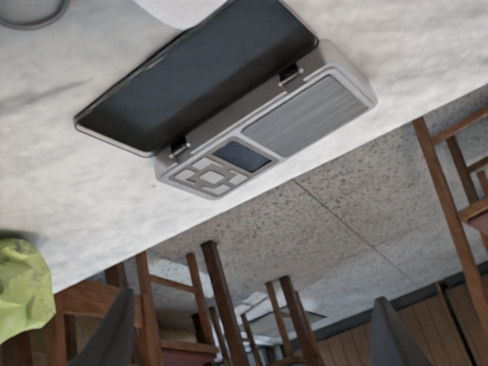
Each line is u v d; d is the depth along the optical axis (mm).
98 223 373
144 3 68
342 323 4405
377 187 2365
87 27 227
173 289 2771
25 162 294
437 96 349
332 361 4315
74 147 294
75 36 229
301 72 273
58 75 246
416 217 2823
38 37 224
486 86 1883
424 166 2311
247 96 288
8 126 266
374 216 2648
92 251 407
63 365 1275
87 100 265
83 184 327
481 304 1534
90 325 2687
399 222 2817
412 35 289
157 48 249
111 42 238
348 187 2286
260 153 318
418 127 1764
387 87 325
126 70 255
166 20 71
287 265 2916
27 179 307
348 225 2657
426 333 4075
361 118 347
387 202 2541
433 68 320
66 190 328
